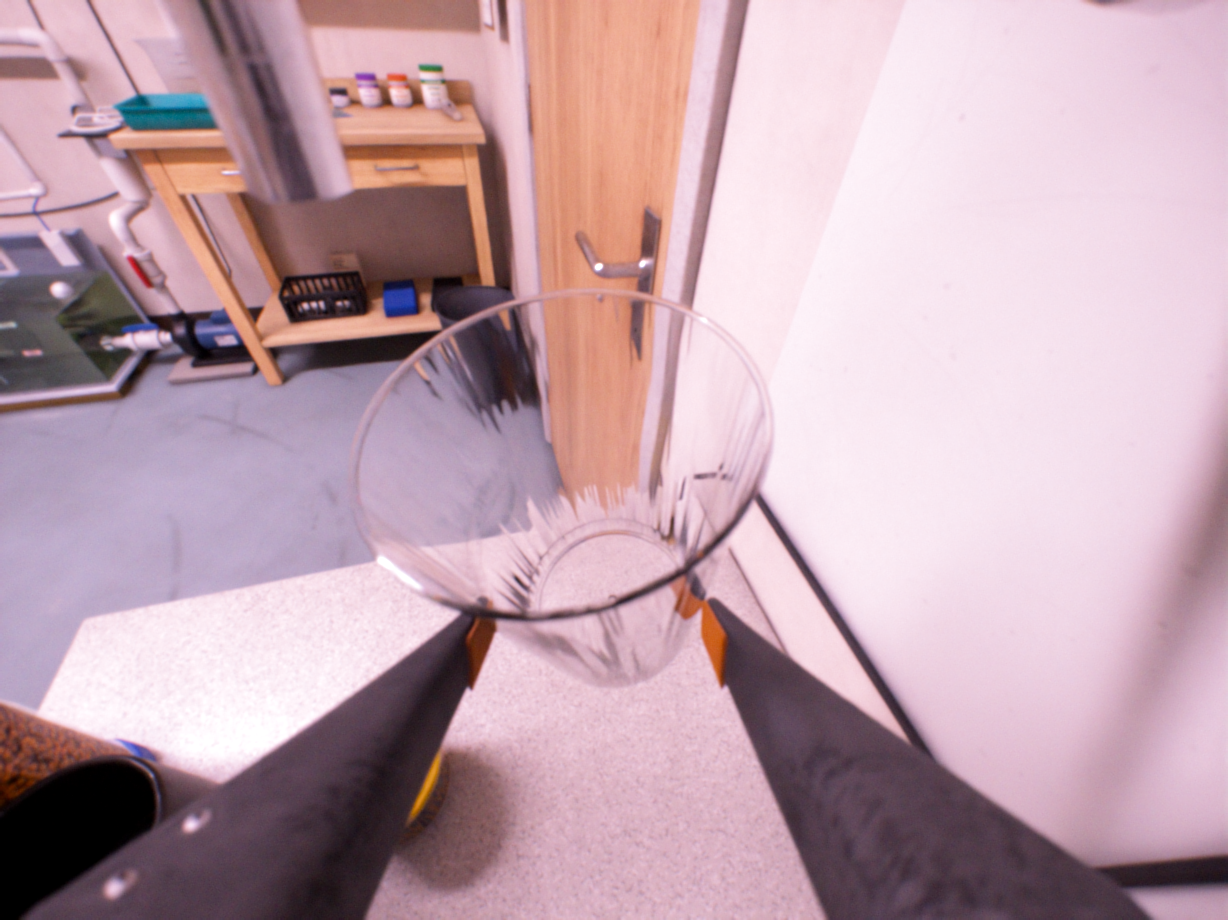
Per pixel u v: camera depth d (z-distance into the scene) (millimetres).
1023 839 53
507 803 284
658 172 454
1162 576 133
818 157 251
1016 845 52
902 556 224
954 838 53
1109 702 150
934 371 192
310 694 321
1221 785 127
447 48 1768
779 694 82
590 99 620
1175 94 114
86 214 1801
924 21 171
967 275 172
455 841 269
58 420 1736
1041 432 157
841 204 224
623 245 591
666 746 311
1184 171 115
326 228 2071
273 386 1948
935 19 167
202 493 1530
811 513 287
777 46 266
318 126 51
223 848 51
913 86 179
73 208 1777
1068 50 133
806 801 65
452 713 93
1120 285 131
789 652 365
